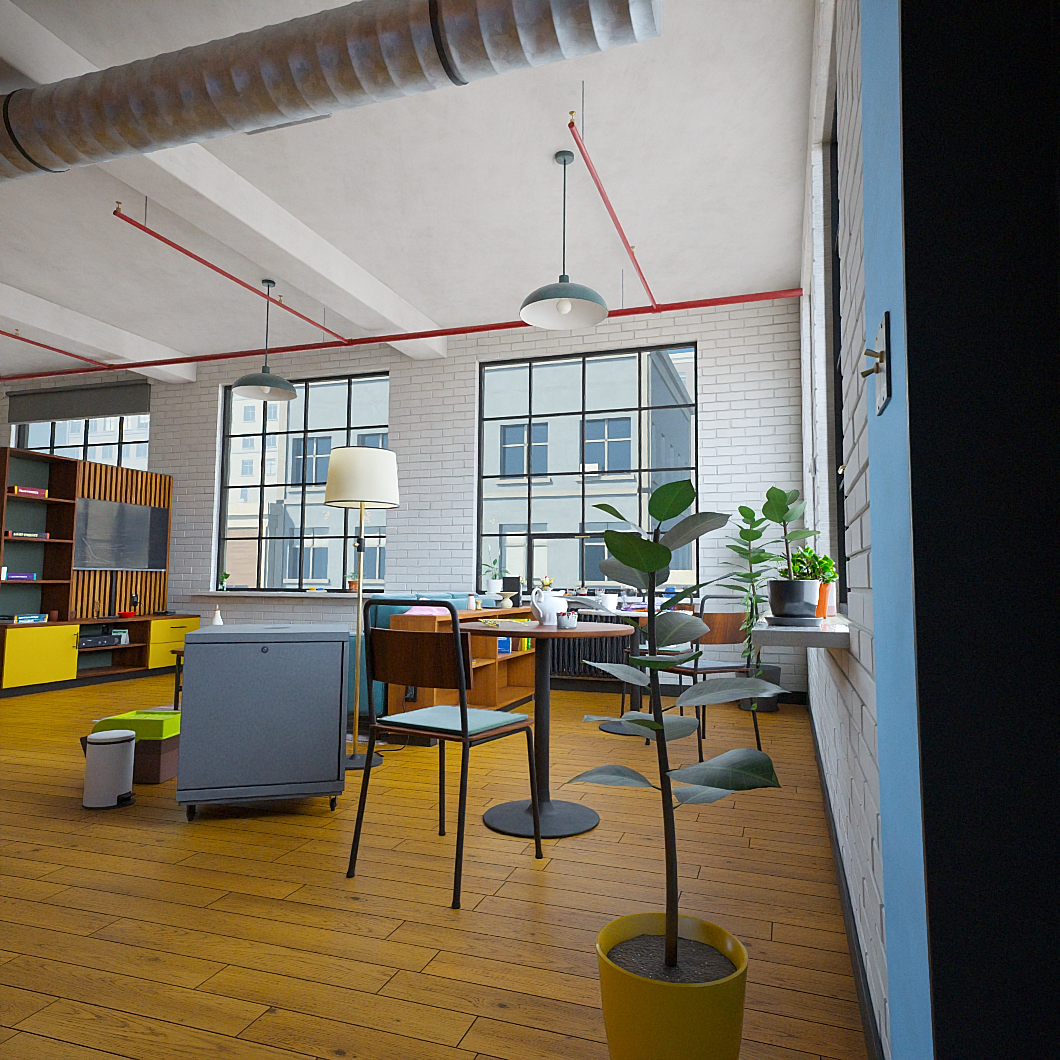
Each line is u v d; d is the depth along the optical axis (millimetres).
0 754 3939
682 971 1331
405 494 6989
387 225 4926
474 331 5918
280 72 2676
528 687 5874
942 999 793
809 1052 1483
